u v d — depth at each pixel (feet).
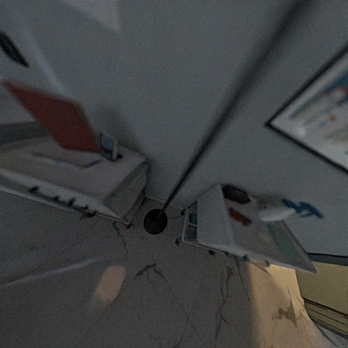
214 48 0.780
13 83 0.786
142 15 0.739
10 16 0.904
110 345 1.647
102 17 0.785
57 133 1.129
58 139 1.188
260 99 0.950
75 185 1.041
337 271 3.418
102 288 2.013
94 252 2.324
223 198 1.652
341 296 2.967
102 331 1.703
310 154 1.241
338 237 1.909
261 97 0.938
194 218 2.963
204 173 2.013
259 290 3.133
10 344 1.387
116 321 1.819
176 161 1.925
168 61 0.894
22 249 1.971
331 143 1.053
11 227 2.111
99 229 2.659
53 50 1.024
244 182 1.944
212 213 1.776
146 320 1.949
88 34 0.879
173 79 0.984
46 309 1.651
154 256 2.709
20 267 1.827
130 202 2.000
